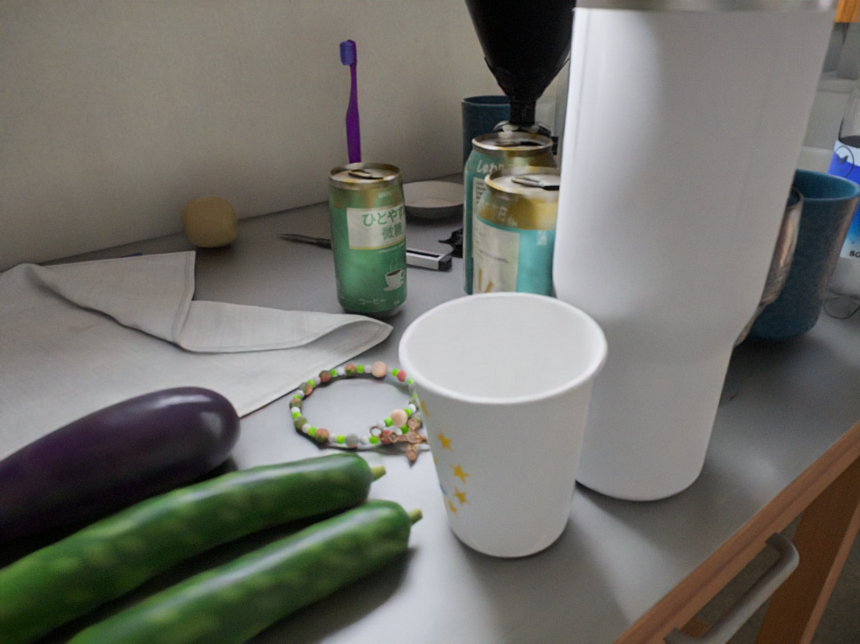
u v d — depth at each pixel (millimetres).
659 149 213
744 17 190
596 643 233
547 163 423
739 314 245
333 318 431
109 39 537
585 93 229
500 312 279
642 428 272
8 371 399
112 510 286
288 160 679
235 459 325
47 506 266
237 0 588
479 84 801
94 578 236
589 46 222
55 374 395
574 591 253
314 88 667
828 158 1093
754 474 313
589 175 236
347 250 431
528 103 519
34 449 271
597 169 232
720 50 195
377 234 424
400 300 459
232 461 324
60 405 366
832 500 643
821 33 201
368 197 412
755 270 238
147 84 568
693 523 284
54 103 530
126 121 569
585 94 229
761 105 203
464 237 462
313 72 660
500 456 230
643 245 230
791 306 398
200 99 601
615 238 235
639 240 230
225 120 622
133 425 282
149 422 284
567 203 254
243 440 339
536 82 500
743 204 219
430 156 796
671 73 202
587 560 266
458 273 535
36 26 504
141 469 280
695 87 201
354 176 431
